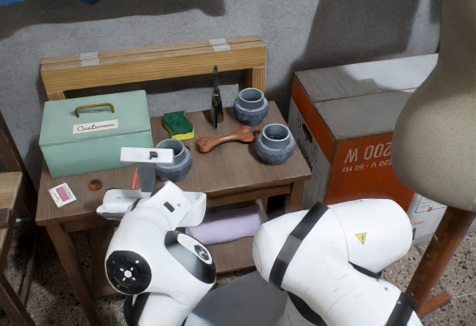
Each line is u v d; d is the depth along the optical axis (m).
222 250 1.454
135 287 0.628
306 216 0.646
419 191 0.941
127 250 0.623
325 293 0.585
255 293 0.986
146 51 1.332
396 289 0.572
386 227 0.644
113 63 1.281
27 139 1.480
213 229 1.417
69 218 1.043
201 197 0.844
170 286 0.654
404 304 0.550
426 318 1.508
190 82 1.483
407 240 0.657
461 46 0.735
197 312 0.952
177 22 1.332
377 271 0.674
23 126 1.444
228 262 1.419
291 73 1.557
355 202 0.680
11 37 1.246
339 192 1.392
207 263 0.686
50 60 1.290
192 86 1.495
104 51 1.336
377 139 1.271
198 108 1.562
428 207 1.573
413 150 0.899
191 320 0.938
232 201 1.171
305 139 1.477
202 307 0.960
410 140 0.901
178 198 0.753
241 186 1.111
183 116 1.281
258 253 0.641
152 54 1.323
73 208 1.051
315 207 0.662
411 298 0.567
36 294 1.569
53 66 1.268
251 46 1.359
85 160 1.112
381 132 1.259
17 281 1.608
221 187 1.105
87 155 1.103
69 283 1.603
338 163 1.299
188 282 0.665
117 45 1.336
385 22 1.509
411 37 1.577
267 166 1.163
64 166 1.109
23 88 1.356
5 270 1.642
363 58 1.589
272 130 1.170
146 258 0.622
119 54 1.317
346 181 1.363
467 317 1.511
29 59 1.300
